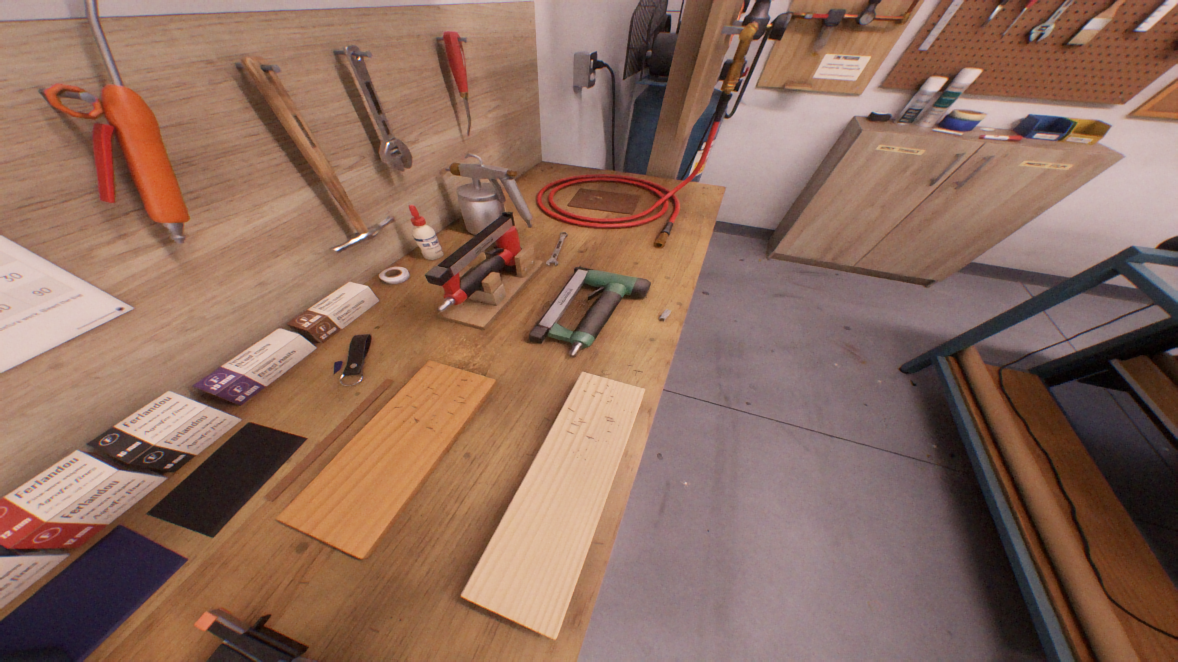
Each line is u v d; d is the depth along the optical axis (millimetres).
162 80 348
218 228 434
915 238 1767
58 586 332
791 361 1579
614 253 764
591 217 882
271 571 344
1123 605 821
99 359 382
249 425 456
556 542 336
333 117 508
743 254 2214
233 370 469
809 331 1720
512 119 919
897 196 1638
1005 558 1038
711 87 845
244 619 318
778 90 1673
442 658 301
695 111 725
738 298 1897
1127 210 1619
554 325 569
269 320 535
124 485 371
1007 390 1264
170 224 364
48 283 328
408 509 386
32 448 361
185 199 396
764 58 1594
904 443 1299
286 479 406
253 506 386
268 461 422
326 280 599
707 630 912
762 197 2121
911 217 1693
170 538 363
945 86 1464
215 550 356
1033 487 972
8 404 336
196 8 363
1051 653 776
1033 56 1323
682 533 1074
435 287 669
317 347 555
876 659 877
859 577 999
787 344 1655
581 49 1161
